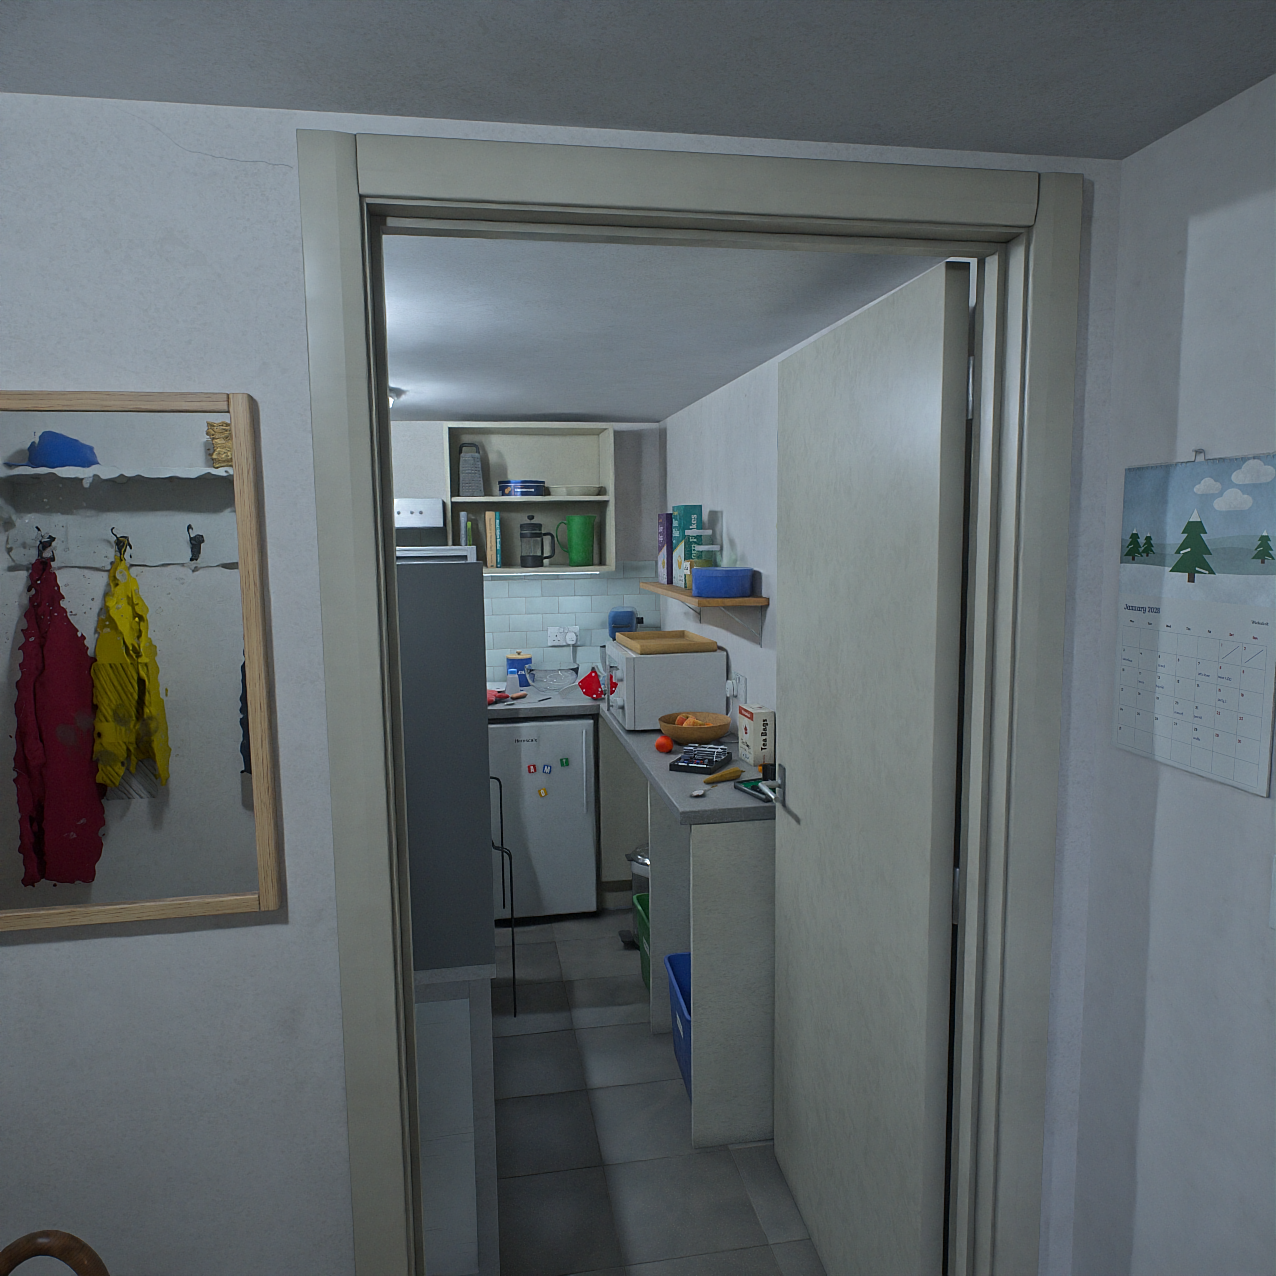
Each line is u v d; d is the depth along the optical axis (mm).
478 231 1170
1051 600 1289
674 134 1149
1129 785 1278
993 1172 1398
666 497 4190
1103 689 1324
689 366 2812
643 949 3288
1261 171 1036
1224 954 1124
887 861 1628
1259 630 1053
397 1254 1236
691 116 1103
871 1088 1732
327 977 1192
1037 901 1339
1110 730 1313
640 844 3911
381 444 1173
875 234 1241
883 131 1152
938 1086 1510
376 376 1160
